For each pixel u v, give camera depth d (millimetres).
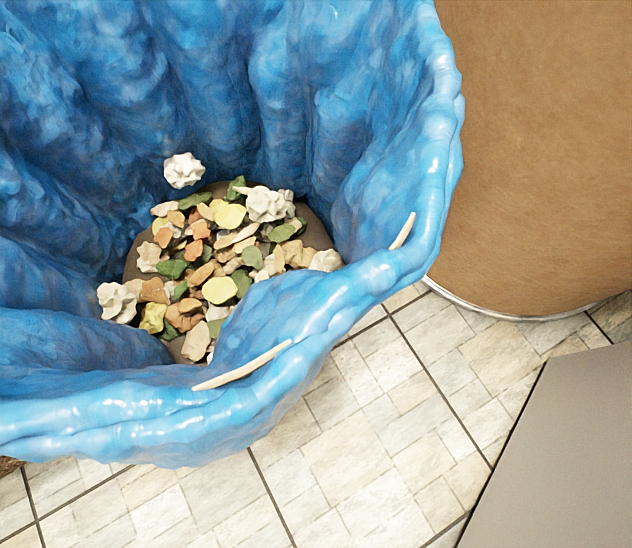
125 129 388
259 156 479
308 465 588
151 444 121
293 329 144
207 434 125
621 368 458
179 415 123
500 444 604
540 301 584
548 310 627
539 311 635
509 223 446
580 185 349
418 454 596
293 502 569
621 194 336
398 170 177
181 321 415
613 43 254
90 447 119
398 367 646
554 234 420
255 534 553
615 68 263
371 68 256
